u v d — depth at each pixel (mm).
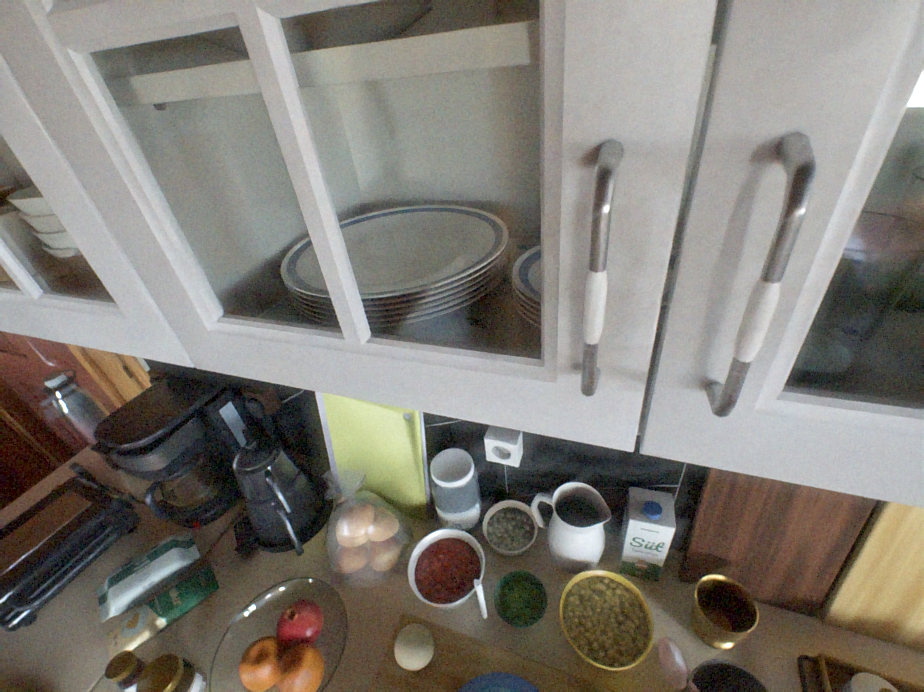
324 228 272
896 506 611
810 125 161
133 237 342
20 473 2155
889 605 681
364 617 832
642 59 166
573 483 835
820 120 159
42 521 967
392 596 858
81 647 841
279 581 908
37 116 302
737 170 177
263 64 222
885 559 651
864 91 150
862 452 232
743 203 183
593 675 720
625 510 813
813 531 676
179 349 422
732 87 162
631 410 270
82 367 1558
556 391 283
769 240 188
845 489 250
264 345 367
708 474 699
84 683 789
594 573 788
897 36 140
